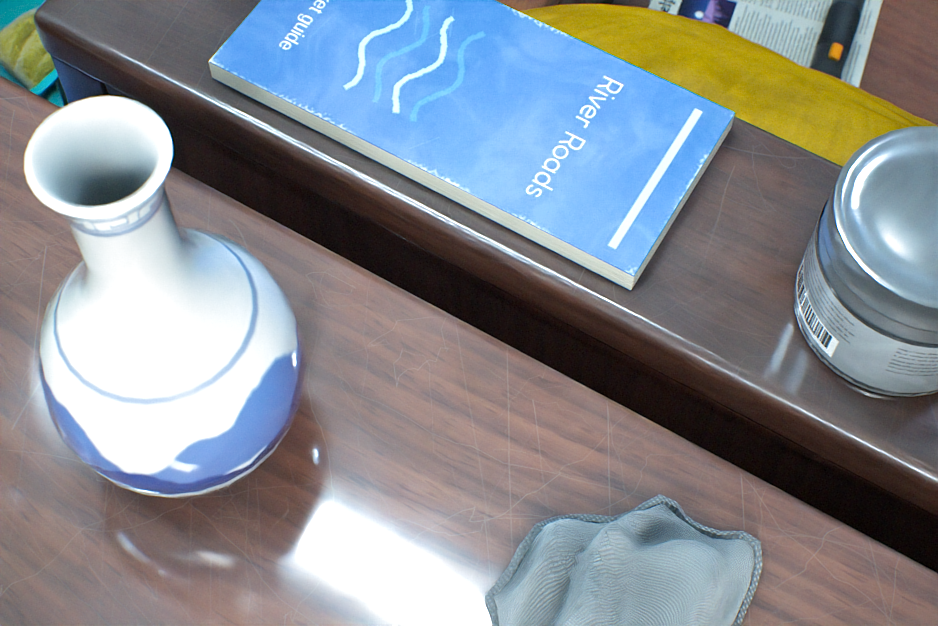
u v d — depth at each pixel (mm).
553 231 584
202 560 506
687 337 575
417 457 526
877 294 512
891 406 561
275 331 466
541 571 472
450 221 601
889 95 1124
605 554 475
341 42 631
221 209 578
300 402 537
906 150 536
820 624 498
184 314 435
